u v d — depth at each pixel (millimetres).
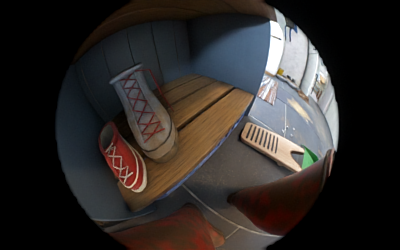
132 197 99
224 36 189
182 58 344
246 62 216
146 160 153
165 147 120
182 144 174
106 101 202
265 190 61
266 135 260
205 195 192
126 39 121
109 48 95
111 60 135
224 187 202
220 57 270
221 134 183
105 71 141
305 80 544
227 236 87
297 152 178
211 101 255
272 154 211
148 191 113
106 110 216
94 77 113
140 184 102
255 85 249
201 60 339
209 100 258
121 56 156
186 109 238
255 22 76
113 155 101
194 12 111
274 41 409
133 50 174
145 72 270
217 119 209
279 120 335
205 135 184
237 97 265
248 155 255
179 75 398
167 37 222
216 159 259
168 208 166
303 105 434
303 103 459
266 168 214
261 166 222
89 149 82
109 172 114
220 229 112
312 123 281
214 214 151
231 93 281
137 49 182
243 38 155
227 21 128
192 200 185
